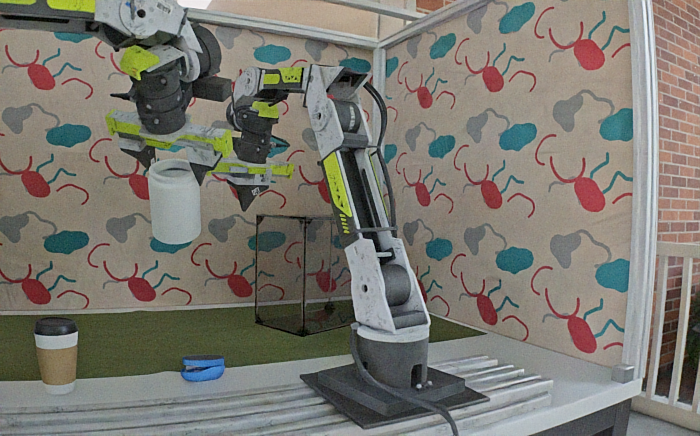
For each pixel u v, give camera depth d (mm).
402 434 581
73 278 1213
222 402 605
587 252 915
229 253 1396
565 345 952
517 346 1019
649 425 2084
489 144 1161
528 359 928
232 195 1396
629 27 825
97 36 588
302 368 870
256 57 1414
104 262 1247
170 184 705
